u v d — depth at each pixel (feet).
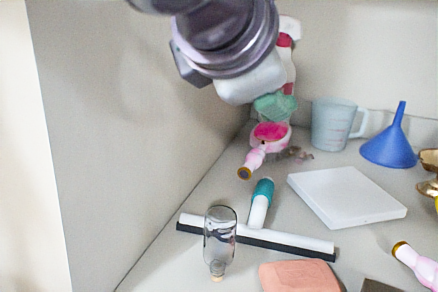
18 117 1.020
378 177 2.459
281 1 2.845
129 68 1.318
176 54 0.903
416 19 2.610
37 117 0.997
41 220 1.168
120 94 1.297
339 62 2.883
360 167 2.566
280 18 2.571
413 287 1.640
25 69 0.943
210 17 0.669
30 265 1.285
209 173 2.386
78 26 1.039
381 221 2.040
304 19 2.842
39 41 0.923
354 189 2.202
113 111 1.277
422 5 2.567
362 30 2.744
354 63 2.851
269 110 1.019
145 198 1.644
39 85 0.950
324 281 1.520
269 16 0.790
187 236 1.842
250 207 2.084
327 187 2.204
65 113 1.058
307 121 3.102
